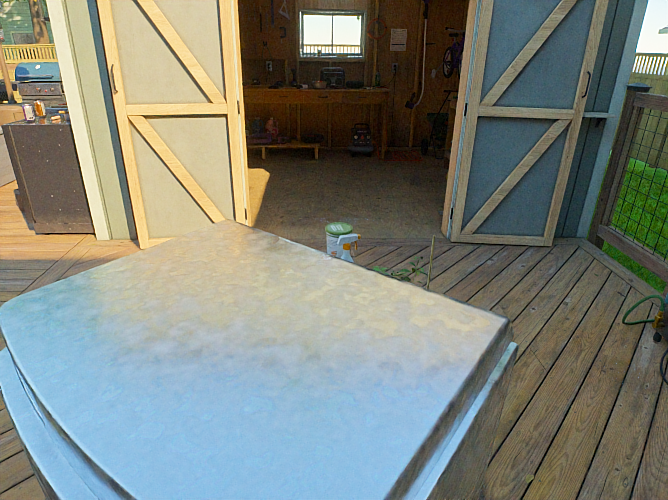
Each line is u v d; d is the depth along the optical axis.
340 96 5.383
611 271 2.942
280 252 0.925
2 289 2.598
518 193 3.150
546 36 2.677
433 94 6.053
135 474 0.439
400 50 5.790
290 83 5.911
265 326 0.682
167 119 2.822
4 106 4.844
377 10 5.494
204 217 3.145
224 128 2.908
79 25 2.668
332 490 0.428
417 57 5.760
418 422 0.509
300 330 0.673
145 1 2.495
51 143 3.037
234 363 0.601
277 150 6.194
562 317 2.415
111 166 3.058
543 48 2.736
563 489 1.449
